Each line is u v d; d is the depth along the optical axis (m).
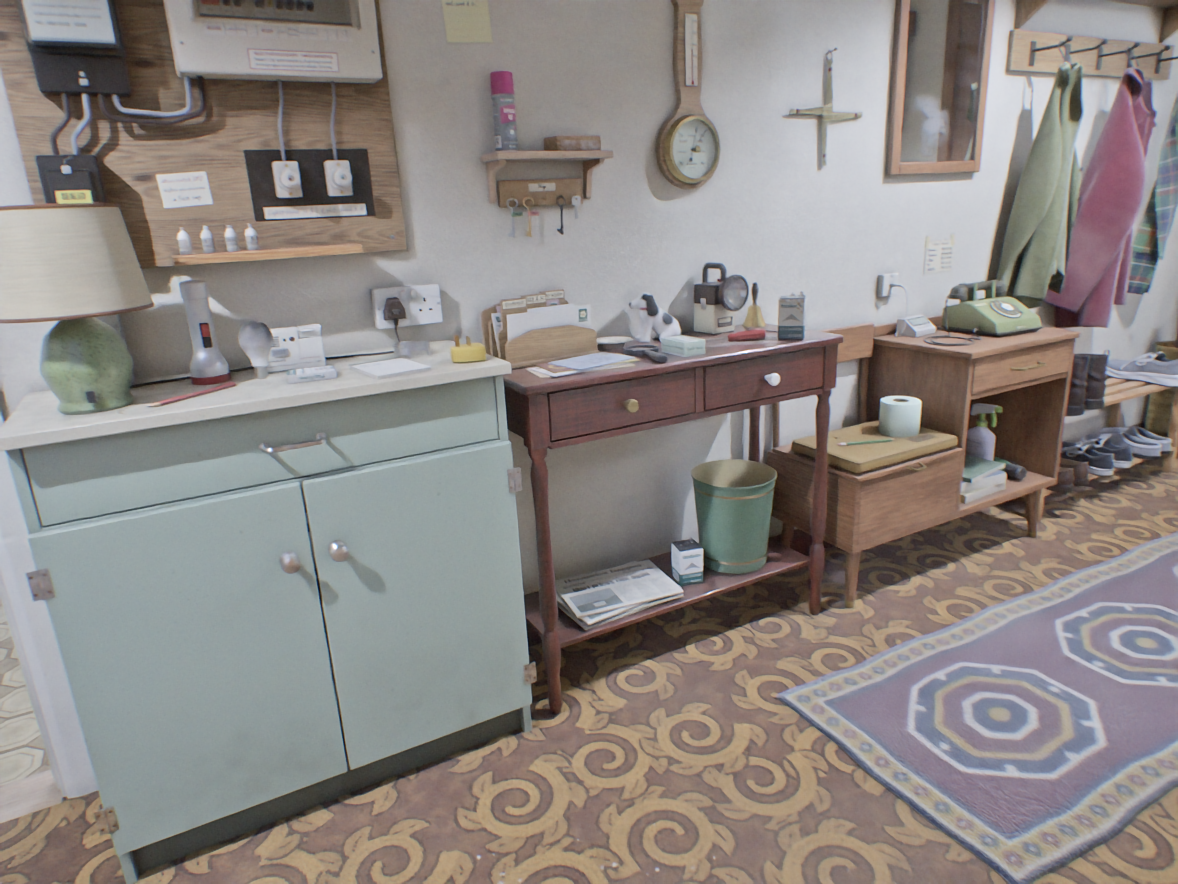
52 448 1.177
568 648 2.066
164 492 1.267
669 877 1.348
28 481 1.173
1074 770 1.540
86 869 1.427
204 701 1.358
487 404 1.510
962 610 2.155
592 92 1.820
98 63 1.312
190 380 1.461
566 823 1.478
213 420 1.278
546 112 1.777
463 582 1.554
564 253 1.881
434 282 1.742
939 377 2.255
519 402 1.645
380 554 1.454
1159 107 2.938
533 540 2.028
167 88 1.404
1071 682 1.811
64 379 1.202
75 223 1.136
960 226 2.550
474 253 1.772
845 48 2.151
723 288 1.960
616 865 1.378
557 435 1.616
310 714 1.460
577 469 2.043
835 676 1.874
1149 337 3.289
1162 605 2.120
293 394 1.300
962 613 2.140
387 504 1.438
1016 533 2.617
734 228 2.109
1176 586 2.215
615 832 1.451
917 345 2.289
